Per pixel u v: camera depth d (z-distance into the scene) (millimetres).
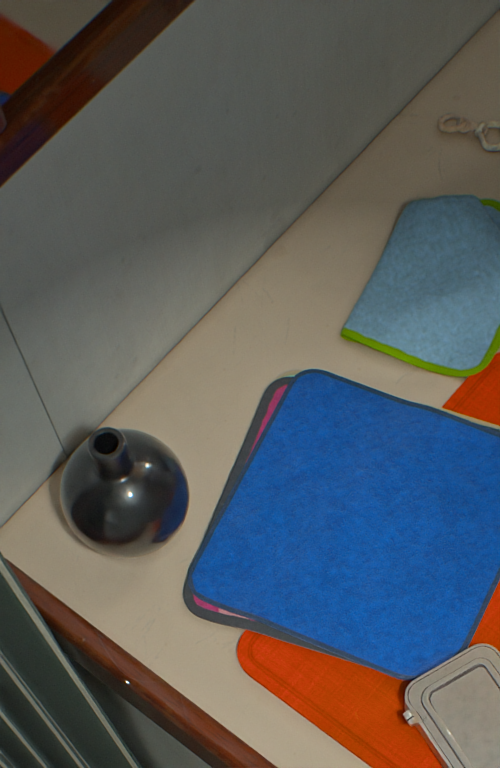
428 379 1013
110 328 941
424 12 1021
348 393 1004
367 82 1017
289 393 1006
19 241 802
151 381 1019
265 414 1003
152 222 902
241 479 985
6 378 878
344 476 982
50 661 998
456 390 1004
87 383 961
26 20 684
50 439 968
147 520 914
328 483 981
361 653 937
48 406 939
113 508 904
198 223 949
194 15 803
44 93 718
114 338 953
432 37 1055
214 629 957
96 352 946
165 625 959
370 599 949
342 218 1058
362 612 946
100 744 1242
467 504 969
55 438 972
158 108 831
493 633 945
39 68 712
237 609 953
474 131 1079
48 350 897
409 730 926
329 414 999
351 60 979
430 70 1086
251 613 949
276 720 936
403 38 1020
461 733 896
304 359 1021
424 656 935
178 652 953
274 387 1009
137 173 855
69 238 840
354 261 1046
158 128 843
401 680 937
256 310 1035
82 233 847
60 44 714
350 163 1075
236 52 860
